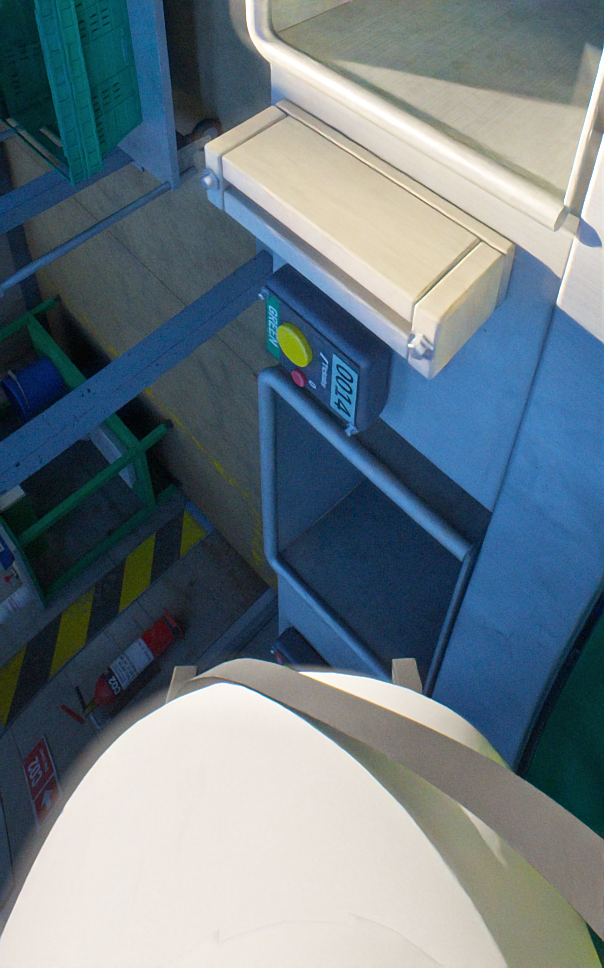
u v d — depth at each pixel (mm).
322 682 99
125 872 82
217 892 77
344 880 77
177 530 3763
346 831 80
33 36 2098
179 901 78
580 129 303
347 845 79
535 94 322
